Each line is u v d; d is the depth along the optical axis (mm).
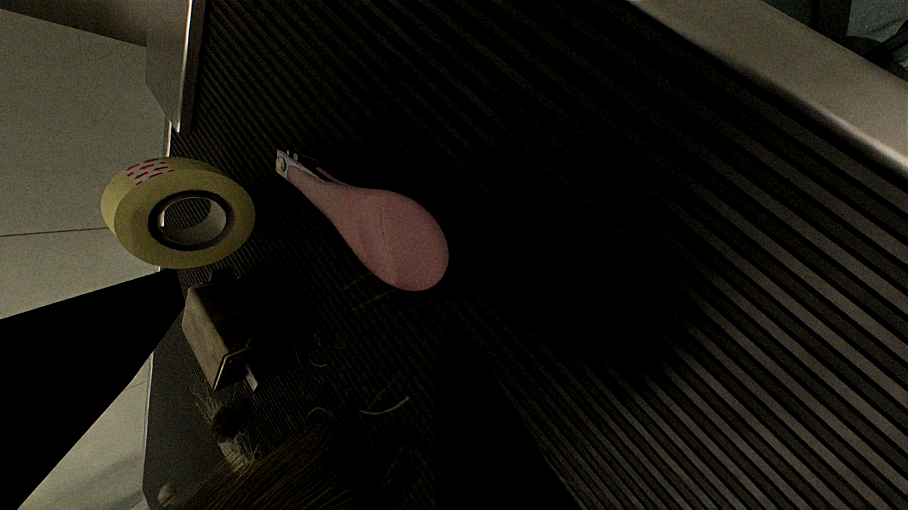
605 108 76
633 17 70
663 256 75
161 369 376
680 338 76
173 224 260
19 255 290
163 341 347
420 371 128
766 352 68
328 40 123
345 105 124
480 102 93
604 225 81
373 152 121
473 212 101
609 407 88
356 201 102
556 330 93
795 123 59
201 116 196
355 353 151
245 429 254
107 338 51
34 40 208
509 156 91
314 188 114
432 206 110
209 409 296
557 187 85
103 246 333
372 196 101
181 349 314
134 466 750
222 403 274
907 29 310
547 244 90
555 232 88
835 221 59
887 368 59
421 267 94
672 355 78
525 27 82
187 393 331
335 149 132
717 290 70
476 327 109
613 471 91
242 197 168
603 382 88
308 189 117
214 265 228
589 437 93
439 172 106
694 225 70
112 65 240
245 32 153
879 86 53
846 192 57
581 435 95
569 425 96
